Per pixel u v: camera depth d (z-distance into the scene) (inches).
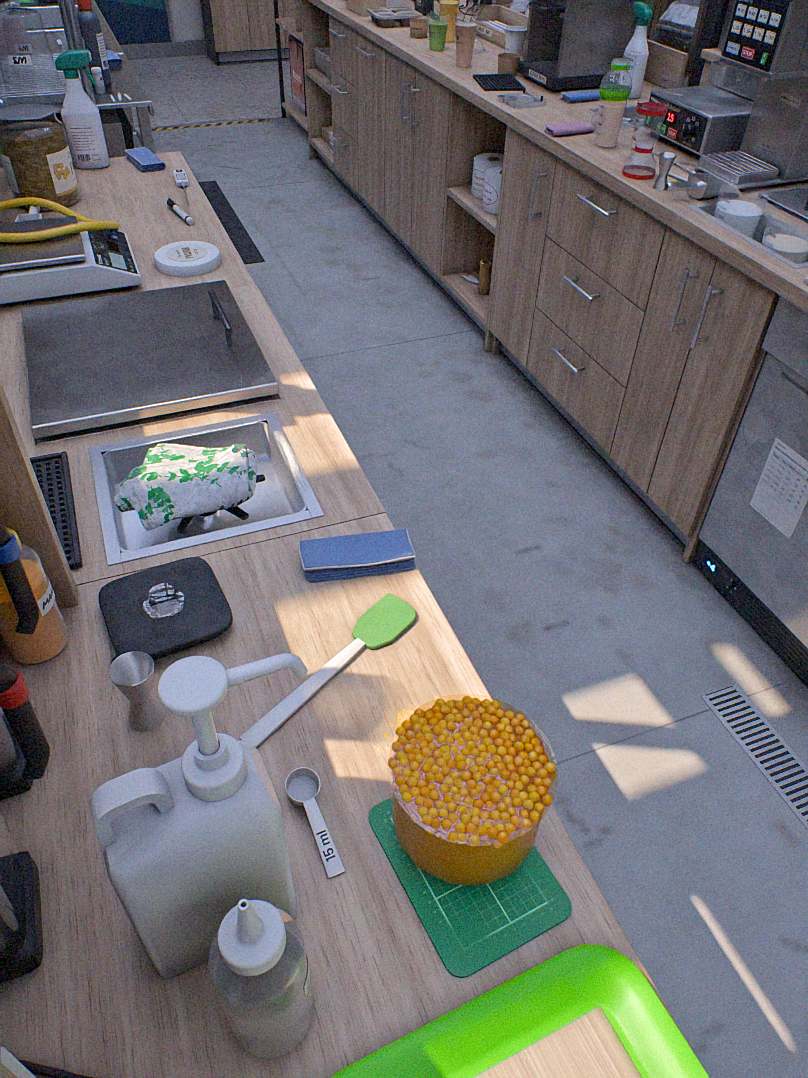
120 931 27.95
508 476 104.94
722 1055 56.45
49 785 32.01
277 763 32.97
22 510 34.62
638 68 108.12
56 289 61.90
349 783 32.36
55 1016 25.96
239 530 43.33
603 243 92.62
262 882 25.16
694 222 77.69
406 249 155.91
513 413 115.91
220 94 238.76
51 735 33.72
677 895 64.73
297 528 43.68
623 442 98.25
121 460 49.14
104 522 43.58
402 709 35.07
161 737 33.76
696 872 66.17
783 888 65.34
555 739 75.37
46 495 45.05
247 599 39.71
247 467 45.48
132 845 21.94
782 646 82.11
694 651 83.65
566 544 95.44
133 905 22.71
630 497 102.25
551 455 108.56
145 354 54.72
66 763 32.76
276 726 33.99
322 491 46.08
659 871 66.17
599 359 98.93
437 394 119.24
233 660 36.87
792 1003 59.02
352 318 136.32
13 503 34.24
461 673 36.60
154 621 37.28
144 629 36.90
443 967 27.30
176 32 268.97
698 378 82.75
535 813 26.38
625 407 96.13
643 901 64.32
